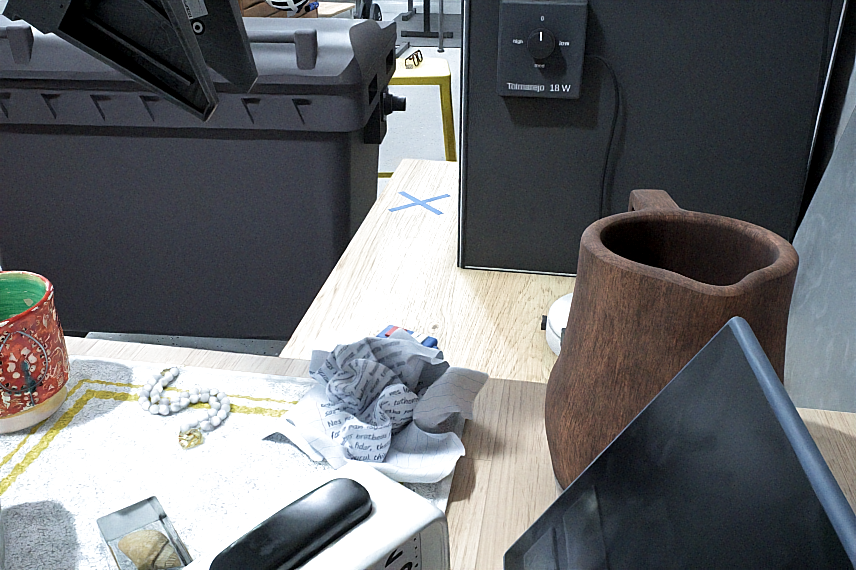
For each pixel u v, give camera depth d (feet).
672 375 1.246
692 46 2.995
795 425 0.882
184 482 1.630
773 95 3.026
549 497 1.609
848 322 2.399
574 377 1.383
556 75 3.048
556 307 3.046
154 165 5.765
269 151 5.628
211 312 6.415
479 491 1.624
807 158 2.599
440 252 3.759
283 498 1.589
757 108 3.059
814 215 2.861
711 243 1.466
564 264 3.506
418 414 1.674
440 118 14.519
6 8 1.130
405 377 1.765
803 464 0.835
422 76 8.421
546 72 3.049
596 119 3.185
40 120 5.577
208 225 5.990
